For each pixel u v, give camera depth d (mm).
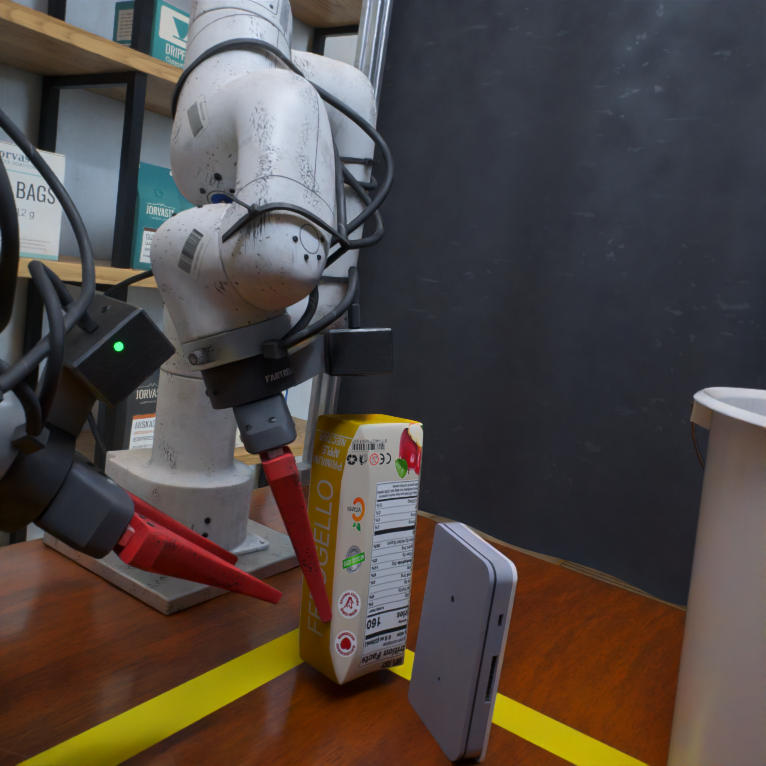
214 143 484
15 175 1169
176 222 471
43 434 340
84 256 391
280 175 447
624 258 818
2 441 335
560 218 848
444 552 501
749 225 734
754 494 394
